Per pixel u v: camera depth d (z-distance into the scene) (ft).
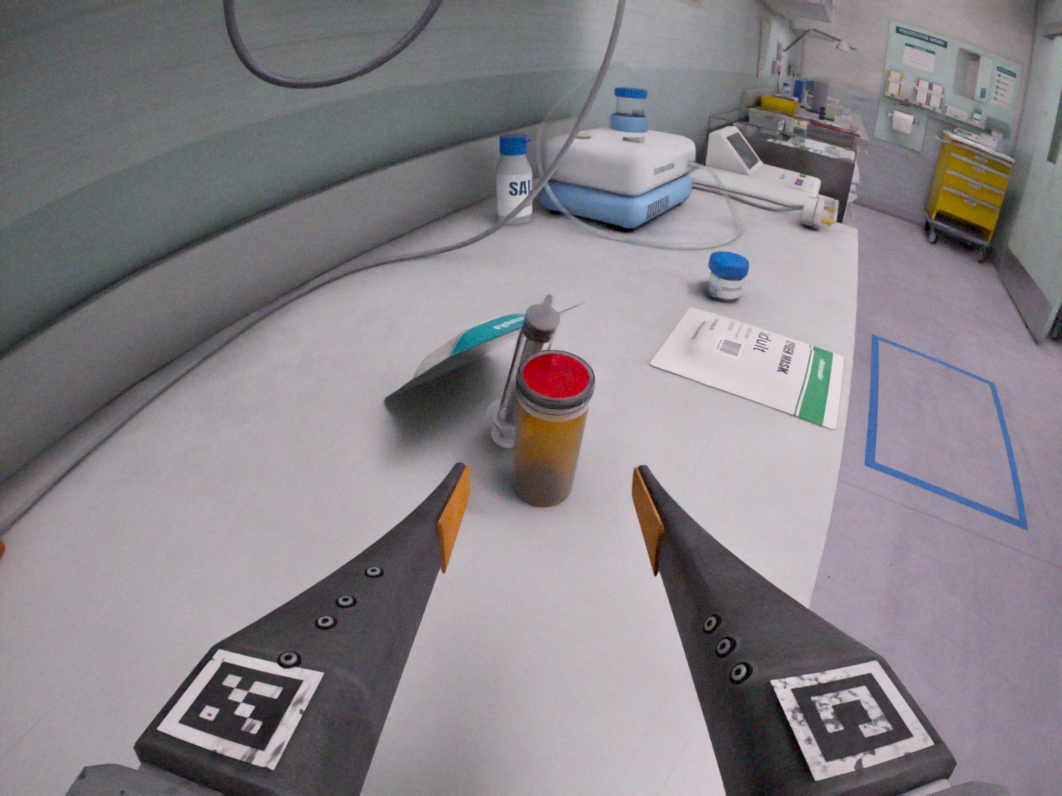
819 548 0.824
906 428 5.355
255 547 0.827
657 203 2.023
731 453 1.028
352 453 1.030
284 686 0.177
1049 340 7.349
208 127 1.191
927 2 8.741
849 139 5.943
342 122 1.605
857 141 5.887
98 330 1.060
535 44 2.320
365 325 1.440
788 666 0.191
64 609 0.647
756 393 1.181
